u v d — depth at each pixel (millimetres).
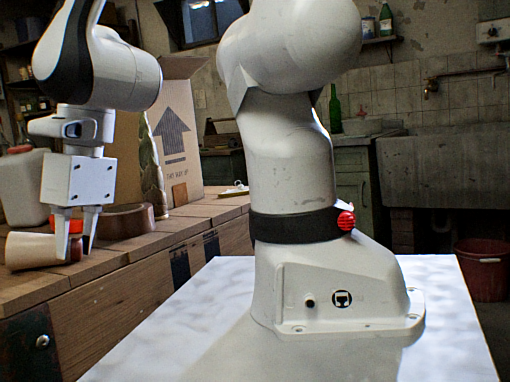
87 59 588
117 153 1095
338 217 544
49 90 597
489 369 439
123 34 4000
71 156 693
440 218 2852
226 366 494
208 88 3619
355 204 2528
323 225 544
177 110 1129
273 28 463
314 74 466
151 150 985
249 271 774
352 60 476
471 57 2579
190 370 494
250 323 587
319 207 549
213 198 1195
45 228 1053
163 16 3617
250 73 539
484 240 2486
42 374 656
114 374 502
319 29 444
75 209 1255
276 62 477
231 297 675
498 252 2437
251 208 591
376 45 2859
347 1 461
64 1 591
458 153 2167
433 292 618
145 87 669
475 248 2502
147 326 610
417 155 2270
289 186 538
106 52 616
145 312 823
